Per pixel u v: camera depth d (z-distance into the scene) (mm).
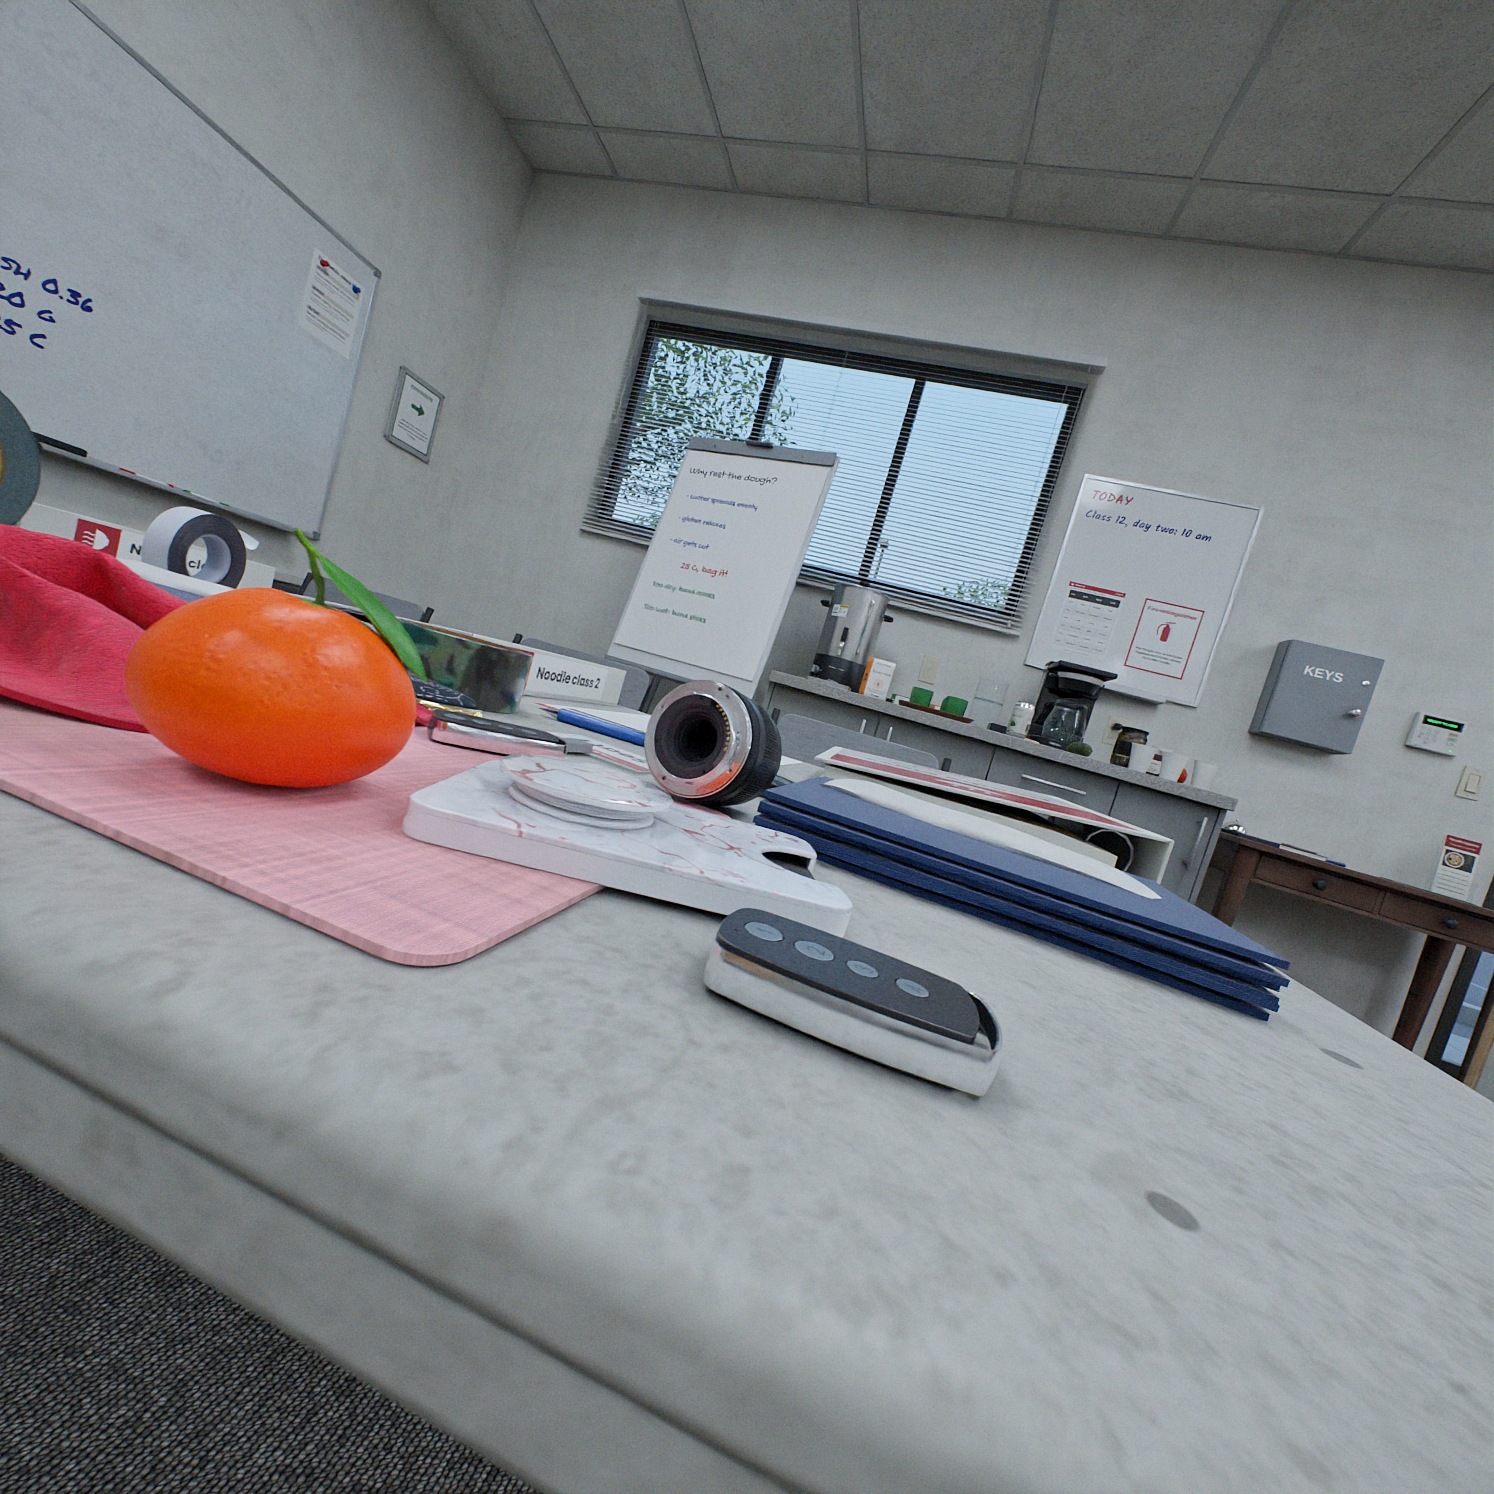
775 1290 75
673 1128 96
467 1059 98
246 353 2155
